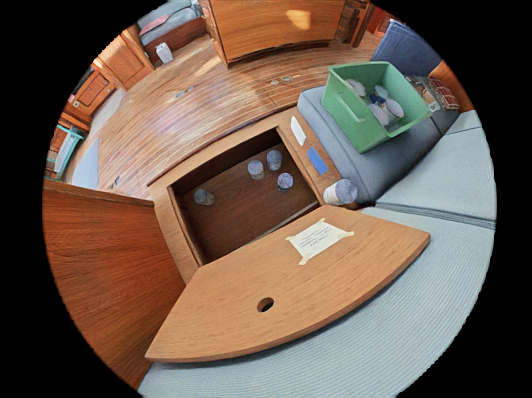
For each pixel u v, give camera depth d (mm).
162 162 900
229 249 795
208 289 323
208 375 131
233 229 804
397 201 309
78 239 173
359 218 303
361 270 174
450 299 65
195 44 1051
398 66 420
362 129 339
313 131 544
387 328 101
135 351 164
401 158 409
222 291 292
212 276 388
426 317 76
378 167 409
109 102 1036
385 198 360
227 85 945
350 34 838
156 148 914
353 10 520
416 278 123
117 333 156
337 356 105
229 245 797
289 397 77
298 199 809
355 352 99
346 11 579
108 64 541
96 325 119
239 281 305
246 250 468
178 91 964
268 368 125
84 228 200
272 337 141
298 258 288
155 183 552
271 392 89
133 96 1004
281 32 710
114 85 972
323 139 496
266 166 830
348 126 386
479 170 120
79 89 541
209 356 135
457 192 156
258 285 262
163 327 218
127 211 386
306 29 710
